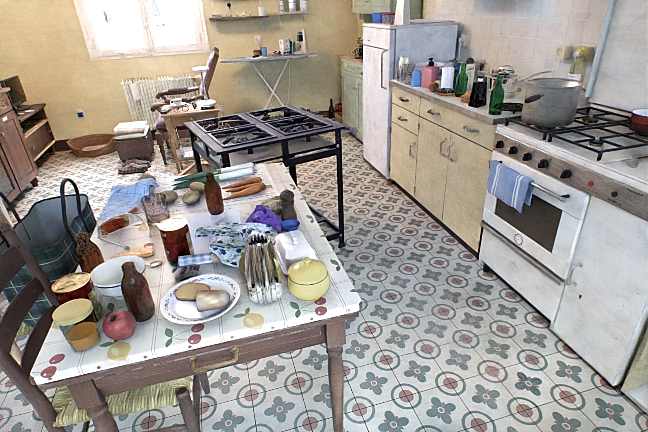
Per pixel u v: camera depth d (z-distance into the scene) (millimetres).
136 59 4587
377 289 2268
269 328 977
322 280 1005
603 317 1595
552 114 1764
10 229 1175
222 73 4899
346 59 4337
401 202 3216
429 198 2810
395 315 2076
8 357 999
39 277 1248
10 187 3390
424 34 3017
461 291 2222
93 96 4631
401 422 1553
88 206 1625
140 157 4225
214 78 4899
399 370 1769
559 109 1749
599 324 1619
